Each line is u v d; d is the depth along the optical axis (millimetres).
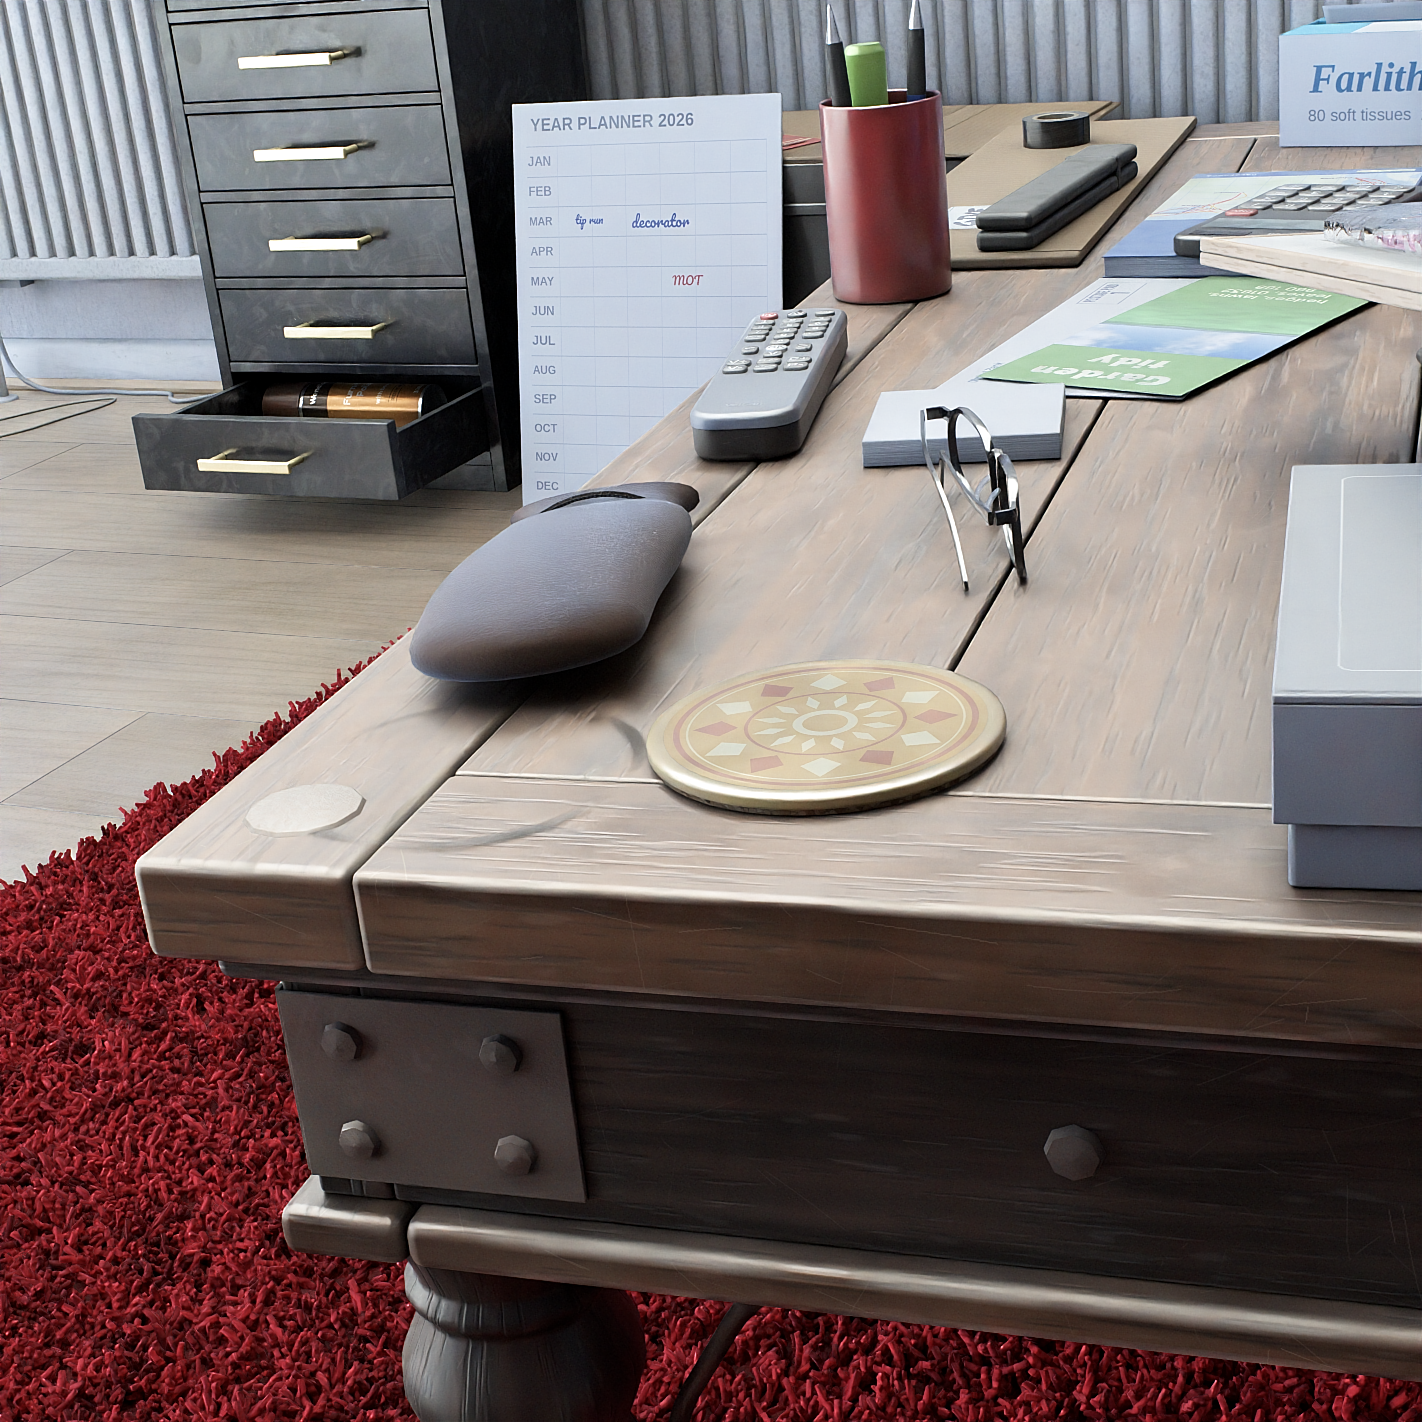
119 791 1799
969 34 2402
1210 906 522
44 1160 1232
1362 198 1177
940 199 1144
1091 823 569
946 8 2395
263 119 2439
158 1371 1063
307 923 592
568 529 749
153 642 2131
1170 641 681
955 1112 583
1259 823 560
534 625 673
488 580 707
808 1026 586
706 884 557
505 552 734
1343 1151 553
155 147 2890
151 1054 1340
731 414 898
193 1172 1205
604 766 633
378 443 2309
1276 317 1034
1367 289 667
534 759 643
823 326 1020
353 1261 1129
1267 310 1048
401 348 2476
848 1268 604
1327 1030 515
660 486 815
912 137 1121
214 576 2306
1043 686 657
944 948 537
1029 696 651
